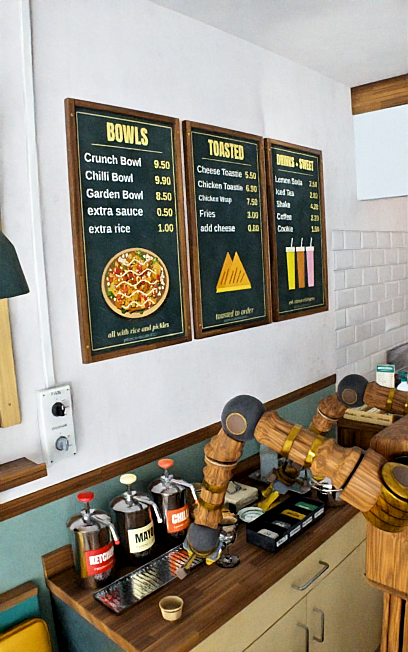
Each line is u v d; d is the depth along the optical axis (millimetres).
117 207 1533
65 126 1396
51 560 1412
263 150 2019
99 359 1504
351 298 2654
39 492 1393
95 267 1488
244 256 1976
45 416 1365
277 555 1472
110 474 1571
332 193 2468
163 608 1245
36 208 1336
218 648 1251
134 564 1452
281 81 2129
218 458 1029
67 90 1396
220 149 1849
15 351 1333
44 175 1364
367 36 1924
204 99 1795
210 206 1826
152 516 1496
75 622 1340
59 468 1444
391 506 858
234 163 1909
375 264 2853
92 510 1379
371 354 2877
